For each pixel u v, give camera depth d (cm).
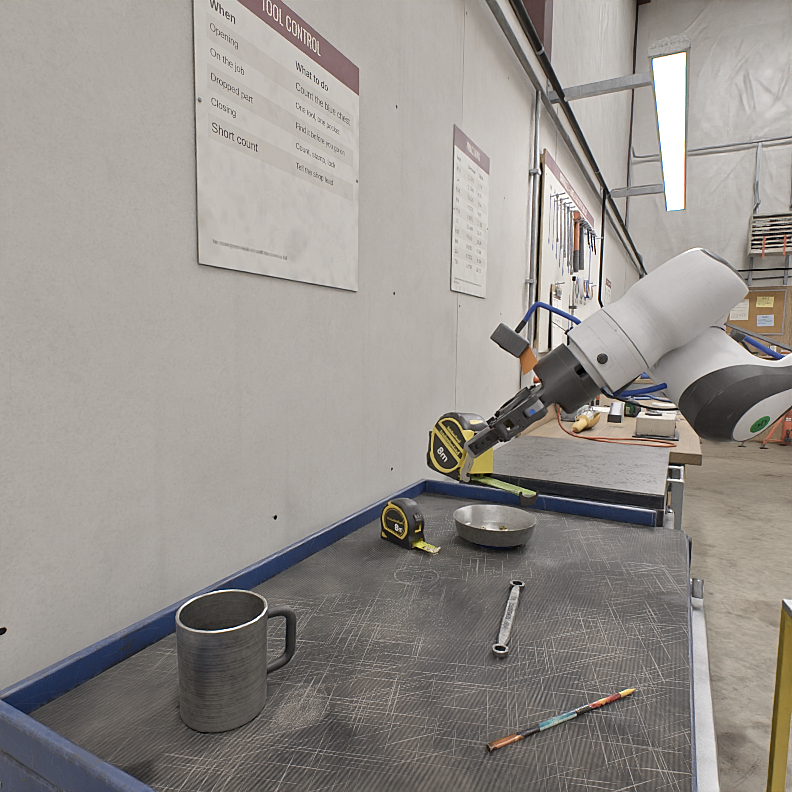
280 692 53.3
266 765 44.1
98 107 58.9
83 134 57.6
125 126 61.8
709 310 56.9
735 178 746.1
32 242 53.7
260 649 49.5
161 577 69.6
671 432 217.3
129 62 61.8
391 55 114.2
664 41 185.8
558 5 356.0
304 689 53.9
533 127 217.7
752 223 732.2
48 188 54.8
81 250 58.1
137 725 48.5
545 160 228.3
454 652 60.7
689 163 769.5
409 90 122.2
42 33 53.5
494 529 97.4
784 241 680.4
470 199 158.9
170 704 51.4
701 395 58.3
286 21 84.3
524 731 47.6
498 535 88.3
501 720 49.8
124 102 61.5
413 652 60.6
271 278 84.9
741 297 57.5
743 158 739.9
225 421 78.0
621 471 145.9
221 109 73.7
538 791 41.9
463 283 157.6
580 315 326.6
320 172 94.1
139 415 65.5
